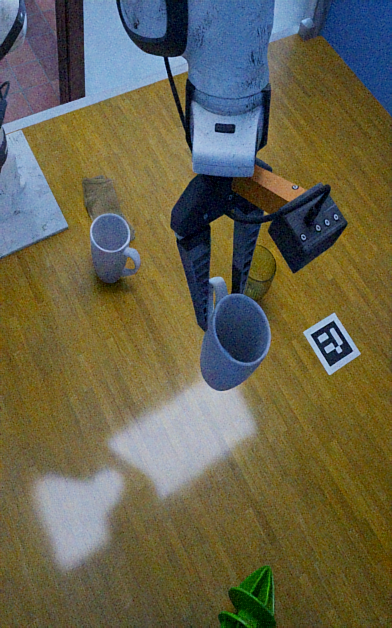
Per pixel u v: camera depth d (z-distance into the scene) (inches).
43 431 40.51
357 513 41.62
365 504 42.06
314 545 39.93
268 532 39.81
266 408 44.48
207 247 26.04
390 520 41.80
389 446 44.74
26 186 50.61
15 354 43.01
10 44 39.54
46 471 39.19
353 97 65.92
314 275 51.89
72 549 37.06
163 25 21.34
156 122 58.09
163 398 43.37
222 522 39.60
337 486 42.36
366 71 66.59
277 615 37.28
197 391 44.16
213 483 40.83
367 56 65.82
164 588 36.89
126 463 40.44
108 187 52.44
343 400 46.04
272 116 61.74
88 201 51.00
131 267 48.77
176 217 24.21
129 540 37.95
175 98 23.97
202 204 24.24
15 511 37.58
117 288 47.48
